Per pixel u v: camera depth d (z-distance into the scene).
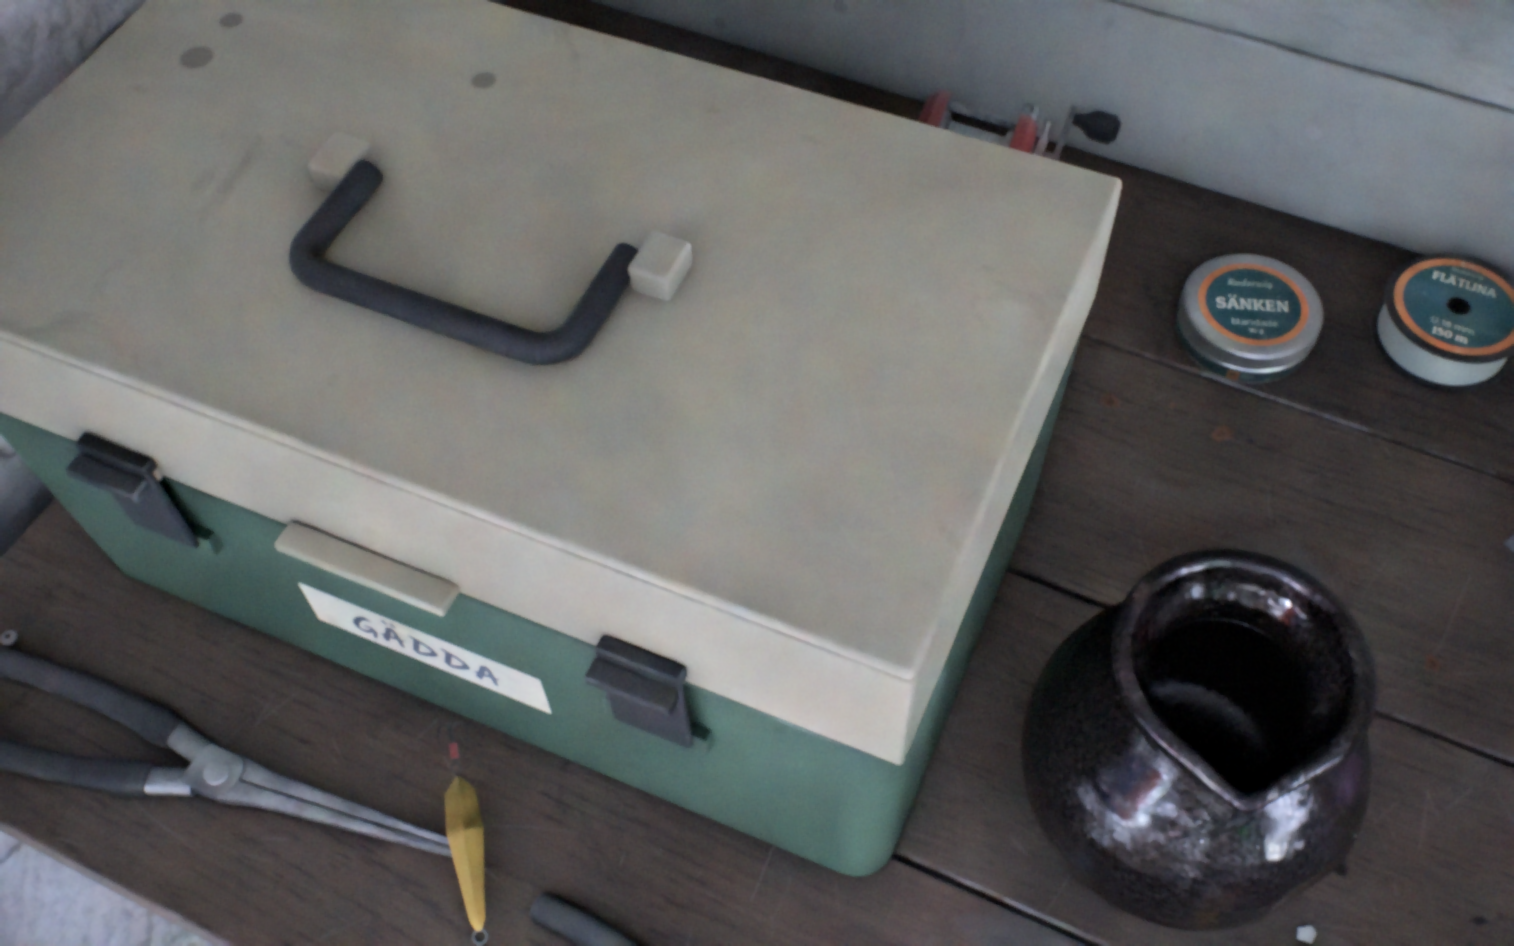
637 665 0.473
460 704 0.618
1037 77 0.804
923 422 0.464
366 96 0.555
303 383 0.476
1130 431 0.719
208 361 0.482
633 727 0.547
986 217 0.515
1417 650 0.648
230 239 0.513
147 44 0.574
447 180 0.529
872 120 0.544
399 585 0.499
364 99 0.554
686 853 0.600
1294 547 0.680
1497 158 0.717
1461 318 0.724
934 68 0.832
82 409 0.515
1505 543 0.678
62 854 0.604
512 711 0.595
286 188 0.527
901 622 0.423
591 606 0.468
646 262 0.488
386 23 0.580
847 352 0.480
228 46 0.573
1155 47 0.755
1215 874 0.513
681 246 0.492
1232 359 0.720
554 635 0.501
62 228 0.518
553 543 0.442
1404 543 0.680
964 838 0.602
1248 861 0.511
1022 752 0.576
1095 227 0.511
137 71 0.565
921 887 0.590
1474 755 0.620
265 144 0.541
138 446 0.522
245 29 0.579
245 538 0.555
